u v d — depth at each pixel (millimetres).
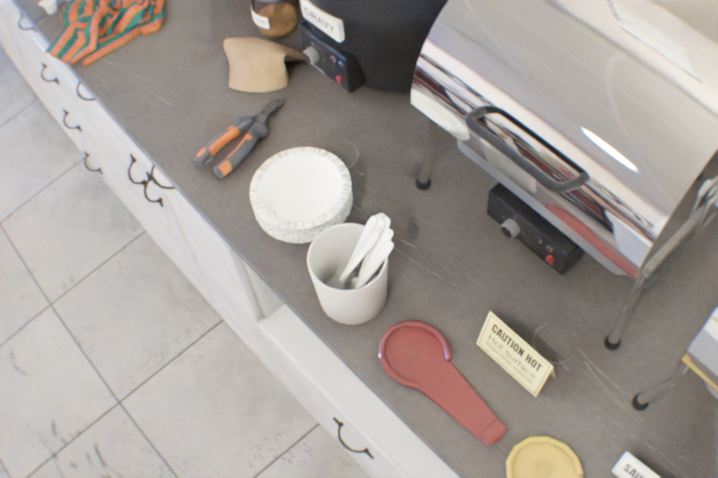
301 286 1150
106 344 2123
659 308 1105
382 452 1504
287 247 1186
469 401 1040
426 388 1053
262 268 1169
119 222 2341
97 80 1401
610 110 864
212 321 2151
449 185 1234
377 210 1215
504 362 1063
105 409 2018
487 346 1076
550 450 998
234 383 2051
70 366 2088
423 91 1026
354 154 1274
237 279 1522
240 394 2034
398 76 1249
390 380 1068
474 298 1128
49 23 1508
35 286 2231
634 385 1045
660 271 1068
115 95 1376
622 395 1039
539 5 921
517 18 926
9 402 2030
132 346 2117
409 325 1098
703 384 1038
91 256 2280
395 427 1507
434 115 1037
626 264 902
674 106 835
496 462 1000
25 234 2335
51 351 2114
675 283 1125
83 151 2302
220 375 2065
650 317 1098
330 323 1117
